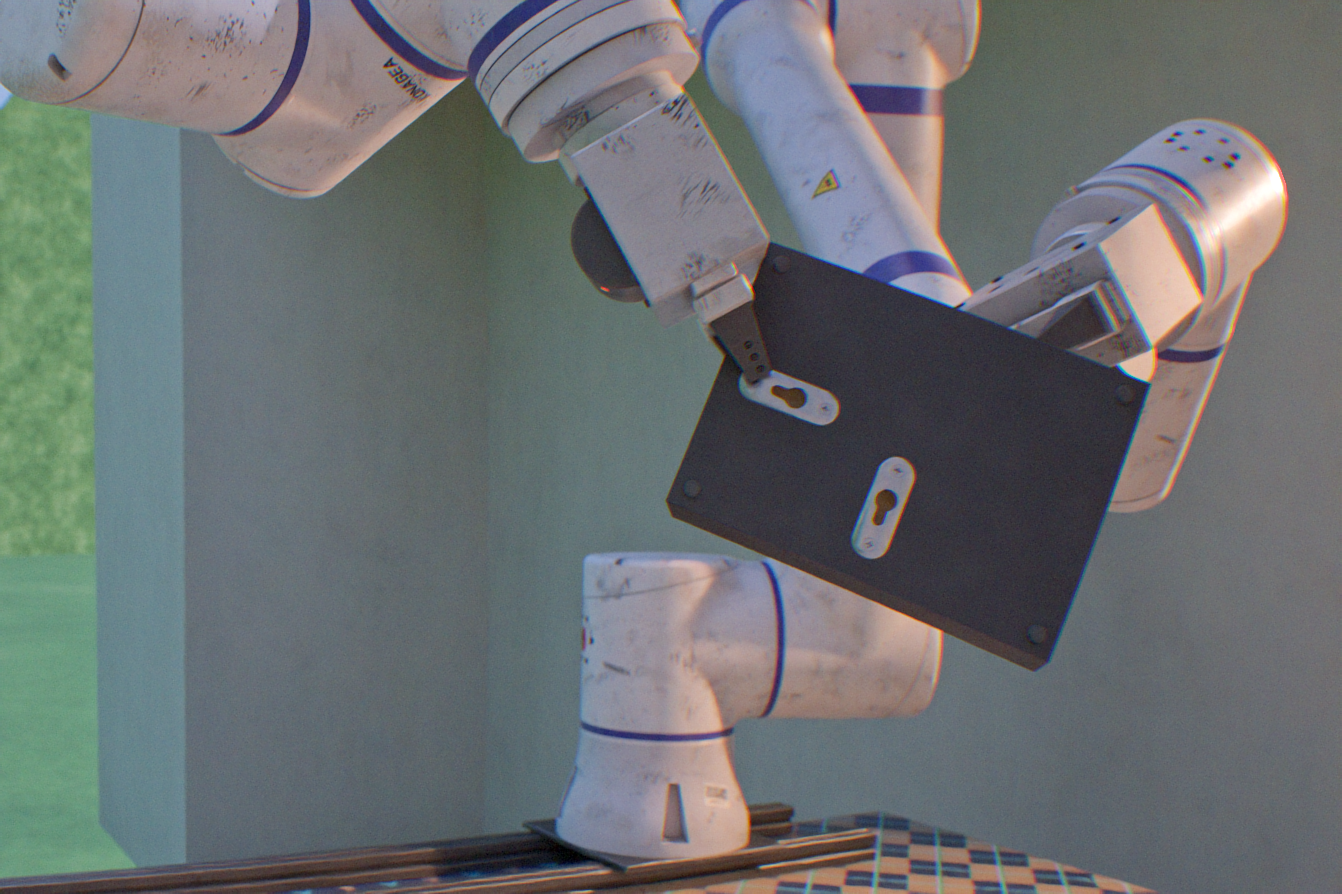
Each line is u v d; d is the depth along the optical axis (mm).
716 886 1364
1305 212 1537
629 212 582
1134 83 1795
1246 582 1678
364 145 728
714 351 2926
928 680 1311
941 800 2300
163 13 602
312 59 661
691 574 1336
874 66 1156
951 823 2275
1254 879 1661
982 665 2201
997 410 551
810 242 936
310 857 1414
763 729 2809
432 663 4003
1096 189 662
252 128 687
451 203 3897
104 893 1359
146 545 4224
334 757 3964
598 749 1401
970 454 554
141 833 4395
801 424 588
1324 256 1515
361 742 3977
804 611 1327
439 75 679
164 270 3921
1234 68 1617
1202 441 1742
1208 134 685
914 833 1522
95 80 612
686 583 1338
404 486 3938
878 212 876
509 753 3918
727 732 1372
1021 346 548
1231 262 652
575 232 619
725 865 1371
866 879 1356
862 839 1415
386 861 1424
